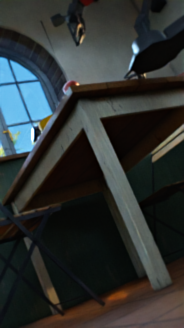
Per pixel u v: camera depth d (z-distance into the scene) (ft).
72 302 7.318
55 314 6.627
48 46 10.121
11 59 10.679
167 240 8.881
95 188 8.221
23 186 6.659
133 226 3.970
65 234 7.926
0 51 10.566
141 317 2.516
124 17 12.101
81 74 10.133
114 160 4.216
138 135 6.649
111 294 6.278
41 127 5.501
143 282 5.957
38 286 7.198
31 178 6.252
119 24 11.812
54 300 6.717
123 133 6.234
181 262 6.796
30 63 10.762
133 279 8.076
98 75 10.372
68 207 8.234
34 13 10.505
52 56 10.165
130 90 4.782
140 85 4.756
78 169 7.133
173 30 4.143
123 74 10.796
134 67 4.459
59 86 10.380
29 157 5.719
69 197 7.873
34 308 6.967
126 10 12.339
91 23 11.280
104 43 11.085
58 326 4.205
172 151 10.217
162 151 8.847
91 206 8.473
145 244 3.899
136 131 6.401
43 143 5.286
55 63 10.204
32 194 6.367
